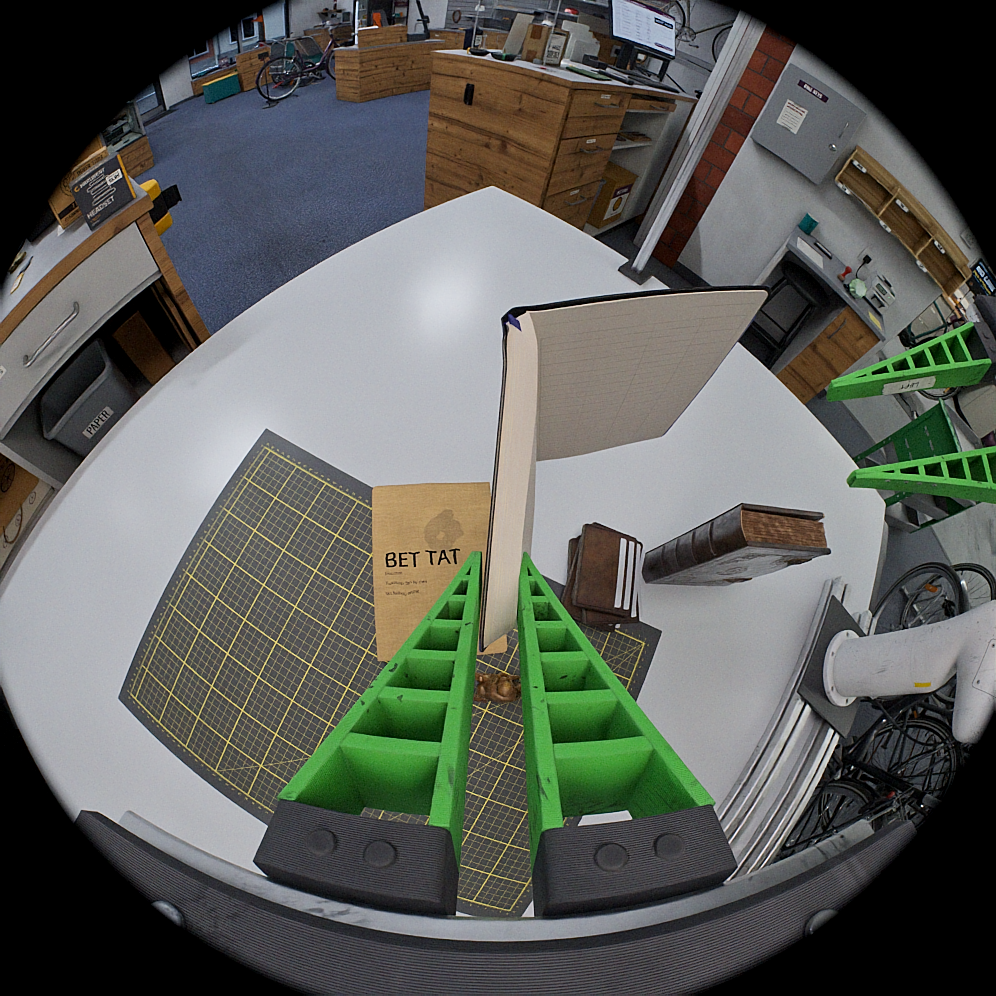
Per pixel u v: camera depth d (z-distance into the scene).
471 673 0.089
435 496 0.482
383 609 0.425
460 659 0.082
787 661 0.474
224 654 0.373
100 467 0.417
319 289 0.594
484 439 0.530
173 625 0.370
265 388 0.510
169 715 0.326
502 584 0.127
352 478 0.479
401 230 0.684
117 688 0.318
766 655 0.474
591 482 0.531
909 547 1.649
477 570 0.130
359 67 2.406
